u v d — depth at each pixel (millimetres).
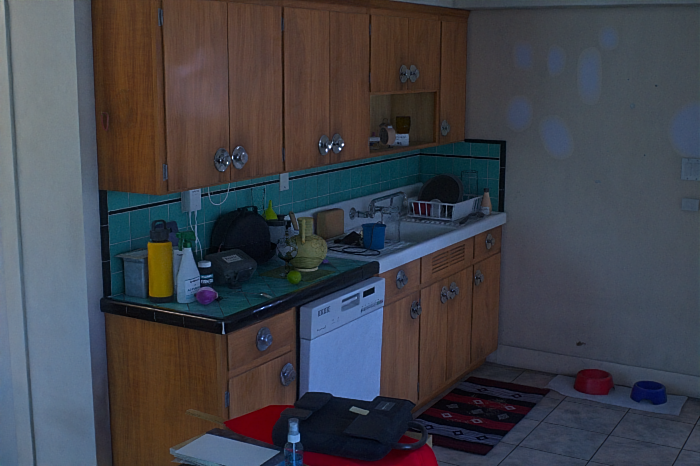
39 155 3385
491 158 5391
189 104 3292
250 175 3649
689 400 4965
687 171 4849
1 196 3502
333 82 4117
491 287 5352
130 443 3497
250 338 3323
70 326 3445
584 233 5191
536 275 5375
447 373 4913
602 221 5129
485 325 5328
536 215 5318
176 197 3736
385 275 4186
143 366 3397
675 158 4877
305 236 3879
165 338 3318
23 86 3372
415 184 5556
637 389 4921
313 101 3991
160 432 3407
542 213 5297
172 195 3714
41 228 3441
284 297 3464
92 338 3416
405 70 4700
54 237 3413
